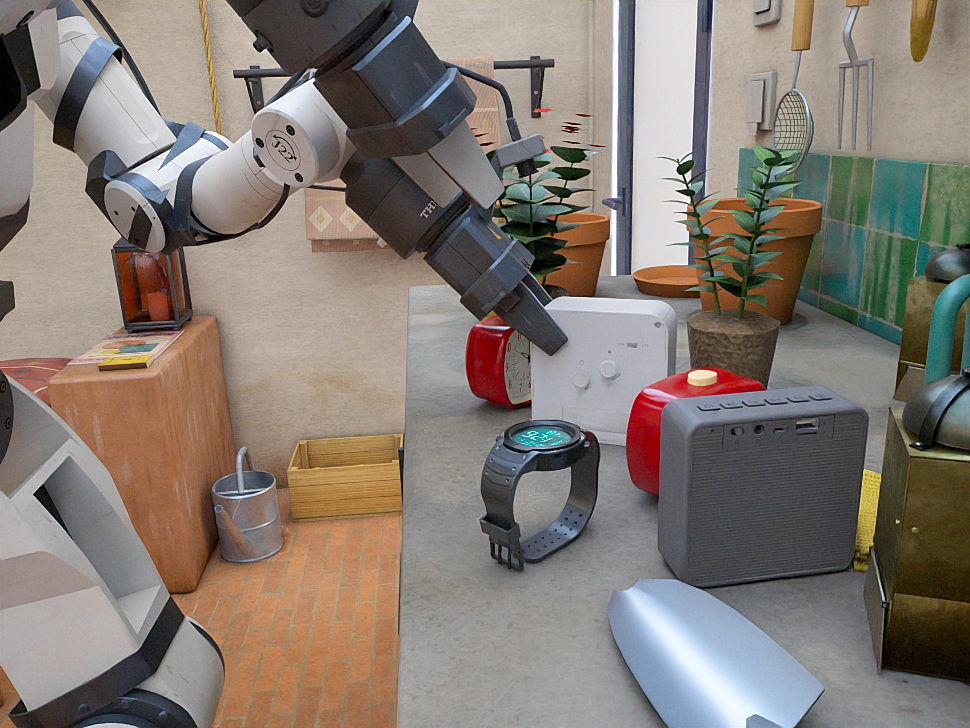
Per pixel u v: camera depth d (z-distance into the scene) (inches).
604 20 85.08
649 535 20.18
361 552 87.50
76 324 95.24
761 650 14.54
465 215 24.84
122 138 30.76
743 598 17.42
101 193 31.06
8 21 10.38
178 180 30.31
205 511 86.38
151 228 30.21
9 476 29.93
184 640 30.79
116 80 30.94
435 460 25.15
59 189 90.65
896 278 34.98
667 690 14.49
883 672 14.99
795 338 36.90
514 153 24.34
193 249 93.91
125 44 86.91
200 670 30.66
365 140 21.22
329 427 101.88
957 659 14.53
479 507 21.98
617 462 24.49
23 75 11.36
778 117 42.57
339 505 94.54
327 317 97.70
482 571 18.86
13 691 67.68
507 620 16.98
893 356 33.70
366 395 101.07
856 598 17.27
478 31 89.73
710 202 28.98
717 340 27.99
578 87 92.45
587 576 18.49
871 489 20.86
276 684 67.27
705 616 15.91
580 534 20.36
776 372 32.25
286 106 23.23
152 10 86.18
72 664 27.37
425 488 23.25
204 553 85.05
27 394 29.18
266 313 96.89
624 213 83.34
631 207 82.68
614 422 25.52
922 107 33.02
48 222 91.58
